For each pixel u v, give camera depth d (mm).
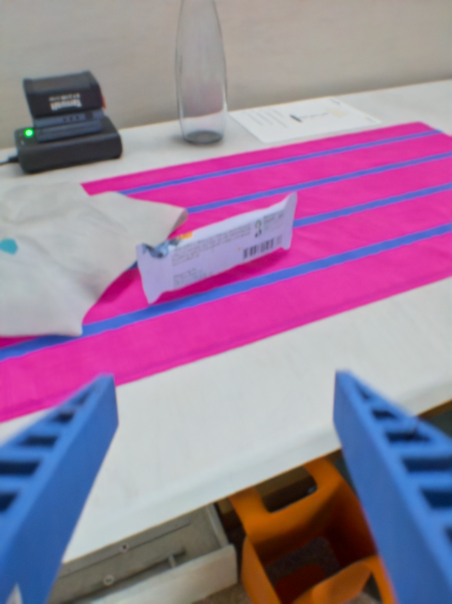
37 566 78
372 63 855
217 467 277
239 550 903
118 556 880
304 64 803
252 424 299
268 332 363
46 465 87
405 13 818
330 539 912
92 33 645
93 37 649
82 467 102
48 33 624
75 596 813
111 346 353
